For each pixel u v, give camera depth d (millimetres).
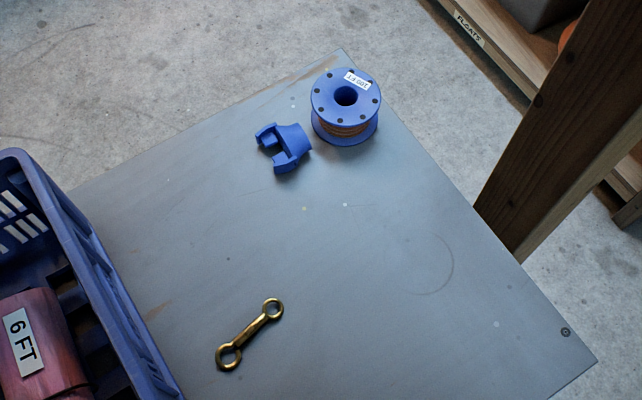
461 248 660
